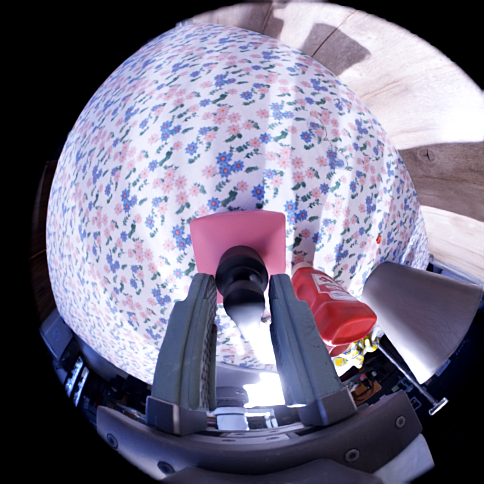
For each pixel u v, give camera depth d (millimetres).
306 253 276
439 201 271
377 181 273
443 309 154
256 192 212
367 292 351
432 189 265
